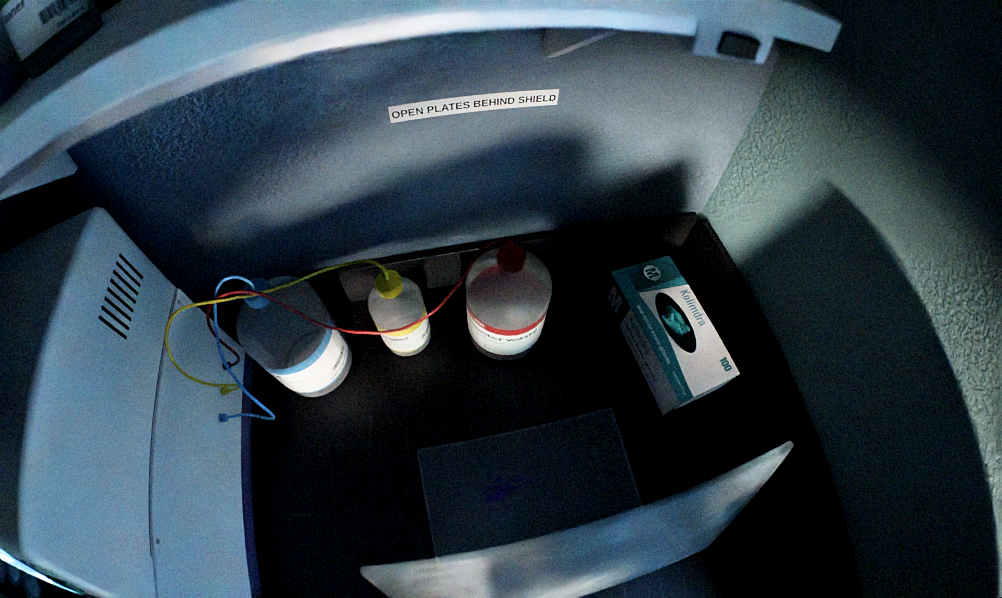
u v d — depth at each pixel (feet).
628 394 1.944
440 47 1.180
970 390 0.668
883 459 1.069
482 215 1.942
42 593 0.924
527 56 1.270
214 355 1.567
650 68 1.376
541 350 2.078
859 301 1.224
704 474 1.701
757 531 1.512
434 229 1.952
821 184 1.333
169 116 1.064
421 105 1.356
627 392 1.950
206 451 1.321
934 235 0.814
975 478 0.573
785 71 1.341
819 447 1.453
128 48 0.266
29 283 0.713
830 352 1.413
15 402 0.513
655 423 1.857
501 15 0.397
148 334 1.116
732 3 0.376
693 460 1.744
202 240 1.603
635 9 0.385
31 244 0.804
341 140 1.400
